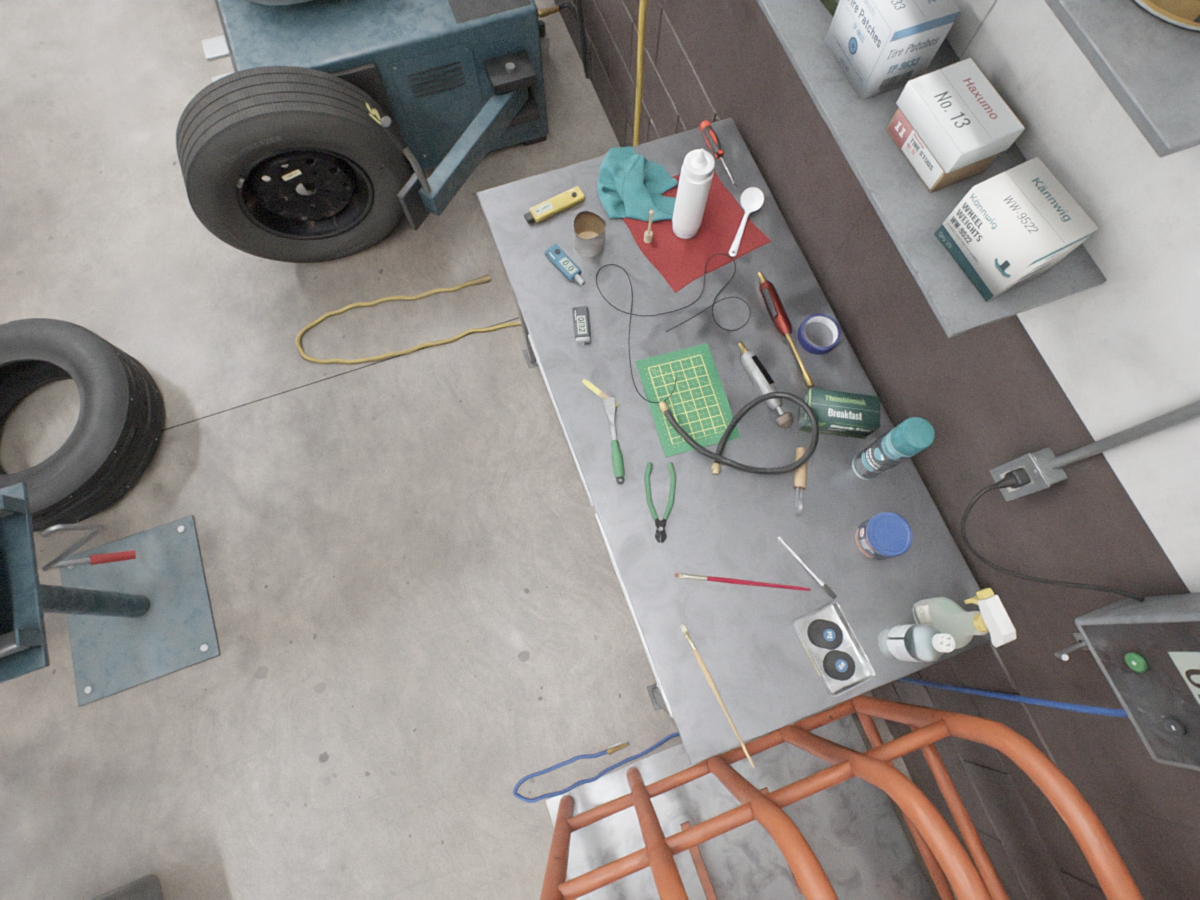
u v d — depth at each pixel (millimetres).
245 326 2481
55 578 2198
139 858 1968
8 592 1590
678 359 1492
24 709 2081
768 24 1436
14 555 1616
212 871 1962
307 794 2025
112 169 2671
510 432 2381
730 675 1297
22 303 2489
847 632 1321
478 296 2540
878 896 1975
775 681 1296
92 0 2921
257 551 2237
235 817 2004
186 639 2142
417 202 2222
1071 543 1102
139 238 2581
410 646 2157
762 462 1427
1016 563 1251
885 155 938
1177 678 878
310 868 1969
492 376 2444
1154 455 906
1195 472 860
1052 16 839
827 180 1417
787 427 1440
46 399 2380
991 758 1572
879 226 1301
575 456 1441
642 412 1455
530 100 2447
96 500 2186
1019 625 1306
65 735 2061
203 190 2040
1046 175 817
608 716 2108
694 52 1818
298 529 2262
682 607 1334
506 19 2185
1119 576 1032
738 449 1435
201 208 2105
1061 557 1135
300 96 1954
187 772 2037
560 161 2732
